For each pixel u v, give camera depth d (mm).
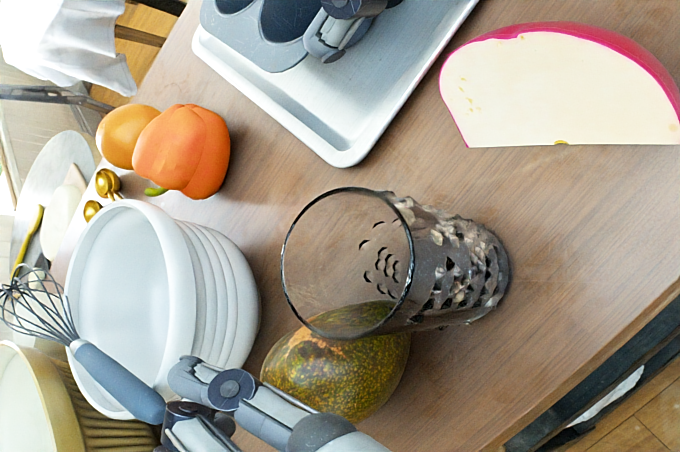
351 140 400
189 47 583
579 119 276
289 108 441
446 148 347
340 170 406
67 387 440
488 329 312
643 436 1062
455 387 321
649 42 267
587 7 292
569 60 253
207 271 381
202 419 184
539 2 313
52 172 1285
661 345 700
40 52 1829
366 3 182
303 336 316
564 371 279
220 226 496
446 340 329
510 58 270
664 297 261
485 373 309
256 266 455
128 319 490
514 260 307
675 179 253
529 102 285
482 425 305
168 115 455
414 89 369
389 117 367
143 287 501
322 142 406
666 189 256
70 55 1898
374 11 190
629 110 255
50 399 407
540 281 295
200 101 549
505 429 296
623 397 1017
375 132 373
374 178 383
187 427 180
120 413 376
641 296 258
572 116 277
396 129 376
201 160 462
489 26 335
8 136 2359
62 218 1094
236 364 402
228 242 425
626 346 699
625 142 270
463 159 338
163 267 502
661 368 983
